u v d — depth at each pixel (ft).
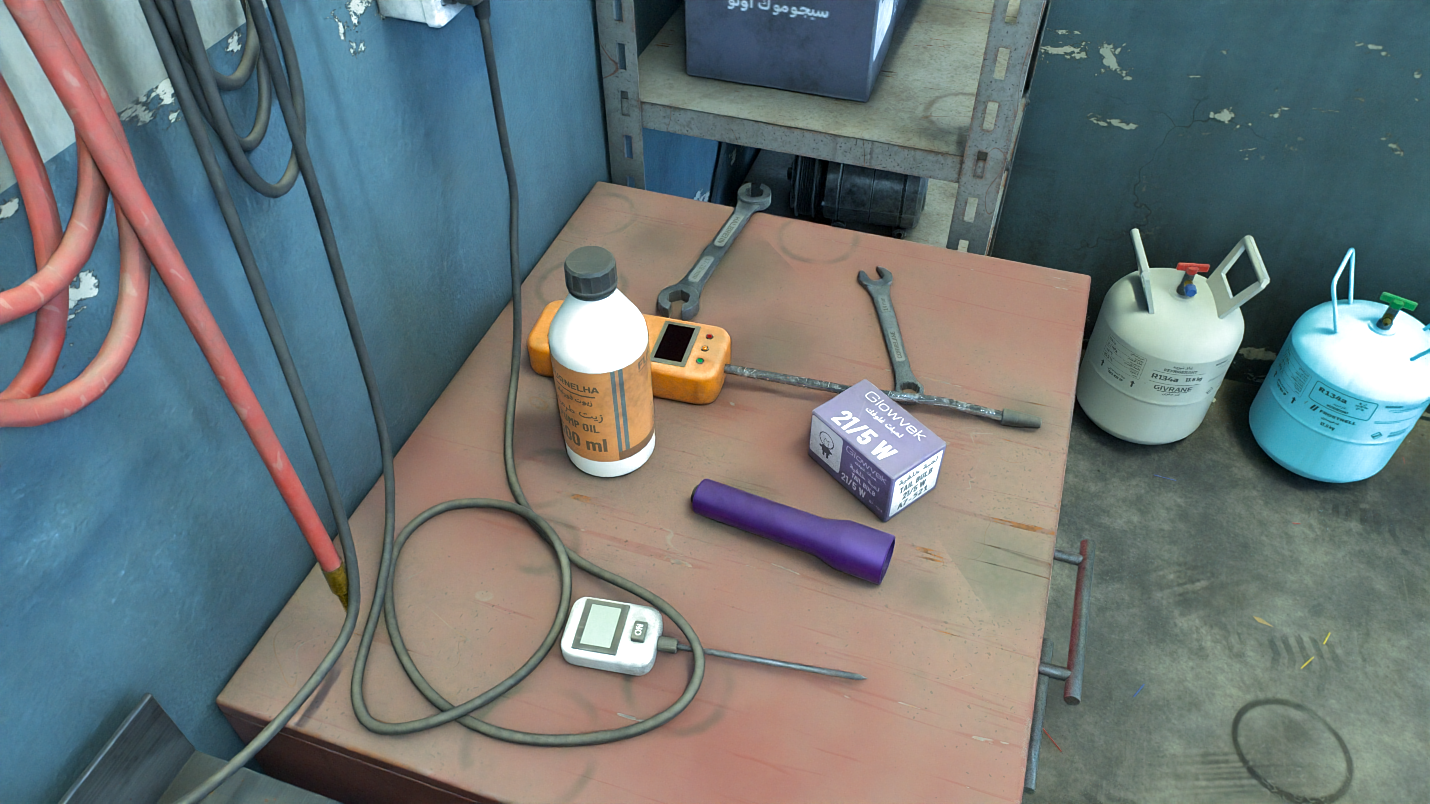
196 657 2.114
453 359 2.861
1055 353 2.893
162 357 1.837
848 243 3.254
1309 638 5.594
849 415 2.502
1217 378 6.042
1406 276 6.084
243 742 2.337
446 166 2.596
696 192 4.696
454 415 2.745
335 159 2.171
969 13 3.779
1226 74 5.631
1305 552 5.987
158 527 1.925
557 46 3.033
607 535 2.464
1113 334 6.064
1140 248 5.824
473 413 2.750
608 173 3.634
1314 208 5.982
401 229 2.467
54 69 1.228
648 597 2.251
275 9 1.759
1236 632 5.622
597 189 3.474
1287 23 5.362
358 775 2.199
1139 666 5.482
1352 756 5.133
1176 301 5.958
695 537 2.458
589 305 2.257
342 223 2.243
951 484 2.565
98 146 1.303
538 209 3.160
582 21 3.155
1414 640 5.583
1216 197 6.127
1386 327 5.733
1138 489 6.322
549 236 3.281
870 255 3.211
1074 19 5.692
